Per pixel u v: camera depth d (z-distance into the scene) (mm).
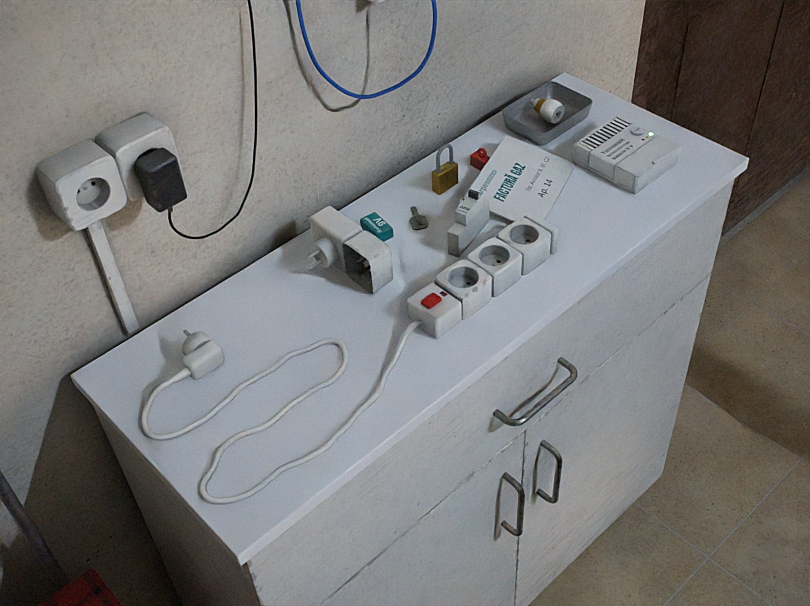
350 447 1063
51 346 1141
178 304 1252
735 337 2291
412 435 1123
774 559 1880
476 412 1211
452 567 1419
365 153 1359
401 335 1178
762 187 2552
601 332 1361
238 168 1204
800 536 1913
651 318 1469
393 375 1134
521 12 1444
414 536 1270
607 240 1281
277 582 1077
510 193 1339
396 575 1293
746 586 1844
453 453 1225
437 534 1319
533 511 1539
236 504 1018
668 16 1760
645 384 1604
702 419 2126
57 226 1061
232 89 1134
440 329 1160
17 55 931
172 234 1184
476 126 1482
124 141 1023
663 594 1840
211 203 1202
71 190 996
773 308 2351
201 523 1025
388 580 1283
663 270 1404
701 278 1532
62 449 1240
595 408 1498
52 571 1236
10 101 950
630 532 1937
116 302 1162
